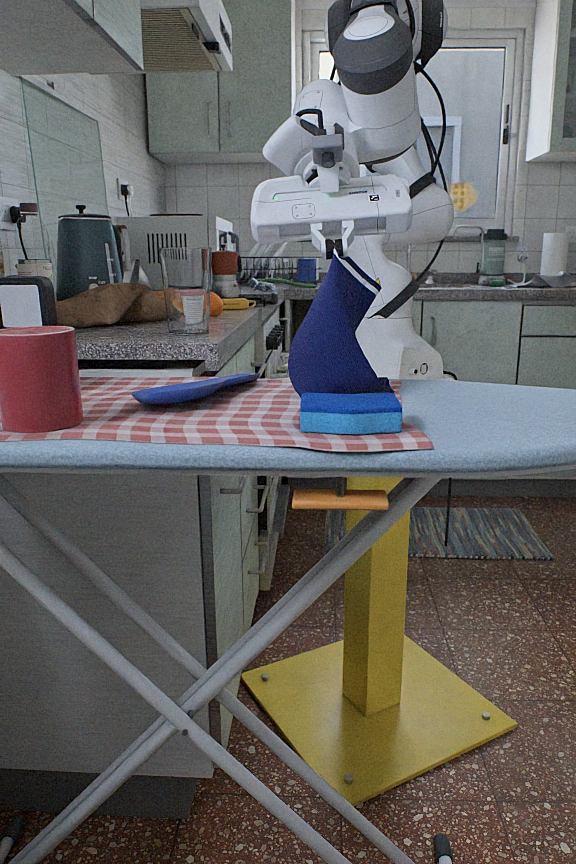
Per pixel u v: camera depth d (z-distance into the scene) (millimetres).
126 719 1143
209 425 662
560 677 1603
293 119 786
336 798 954
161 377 922
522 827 1174
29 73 1478
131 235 2196
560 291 2501
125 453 587
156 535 1044
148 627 887
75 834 1163
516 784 1274
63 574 1071
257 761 1341
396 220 788
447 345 2597
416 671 1615
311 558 2255
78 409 662
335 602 1967
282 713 1467
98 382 890
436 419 686
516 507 2701
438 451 578
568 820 1186
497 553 2258
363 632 1414
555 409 729
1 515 1048
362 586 1393
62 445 596
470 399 781
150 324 1233
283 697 1521
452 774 1302
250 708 1502
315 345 770
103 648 781
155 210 2861
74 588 1077
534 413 711
